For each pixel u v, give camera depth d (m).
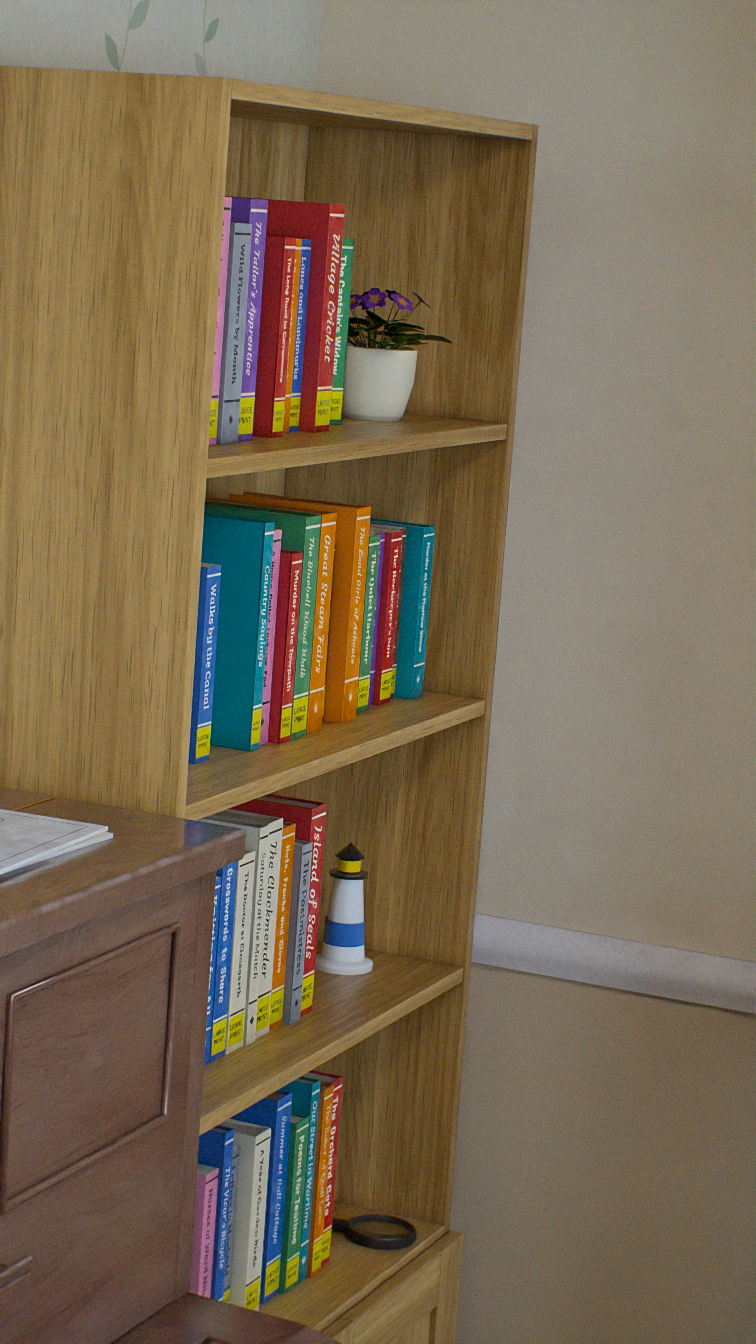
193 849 2.466
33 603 2.664
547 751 3.399
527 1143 3.472
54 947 2.300
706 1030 3.361
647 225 3.272
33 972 2.273
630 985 3.382
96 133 2.578
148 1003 2.469
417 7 3.352
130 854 2.424
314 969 3.153
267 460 2.712
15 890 2.274
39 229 2.614
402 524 3.314
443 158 3.279
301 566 2.971
